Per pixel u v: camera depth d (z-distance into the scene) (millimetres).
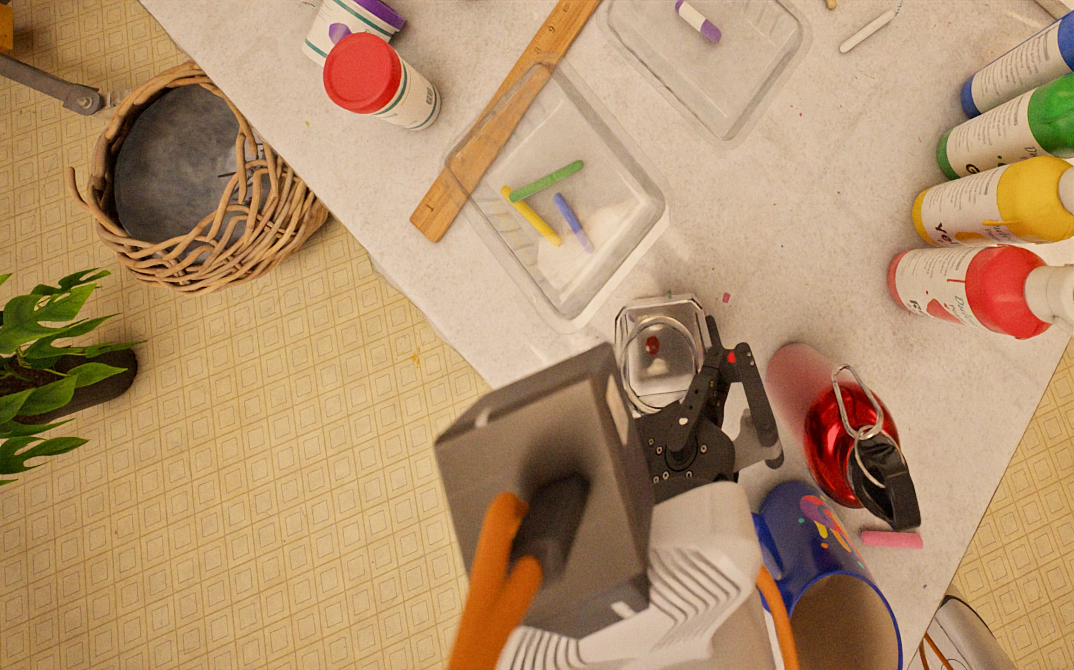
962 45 402
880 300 364
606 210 373
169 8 398
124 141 915
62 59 1146
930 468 343
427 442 1007
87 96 1018
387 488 990
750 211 375
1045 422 1031
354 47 317
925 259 316
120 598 948
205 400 1015
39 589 949
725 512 114
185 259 838
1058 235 248
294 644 938
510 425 84
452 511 83
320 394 1021
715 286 364
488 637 52
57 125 1117
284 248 928
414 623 948
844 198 377
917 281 316
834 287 365
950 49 402
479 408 93
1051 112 263
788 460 343
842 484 220
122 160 917
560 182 377
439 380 1029
